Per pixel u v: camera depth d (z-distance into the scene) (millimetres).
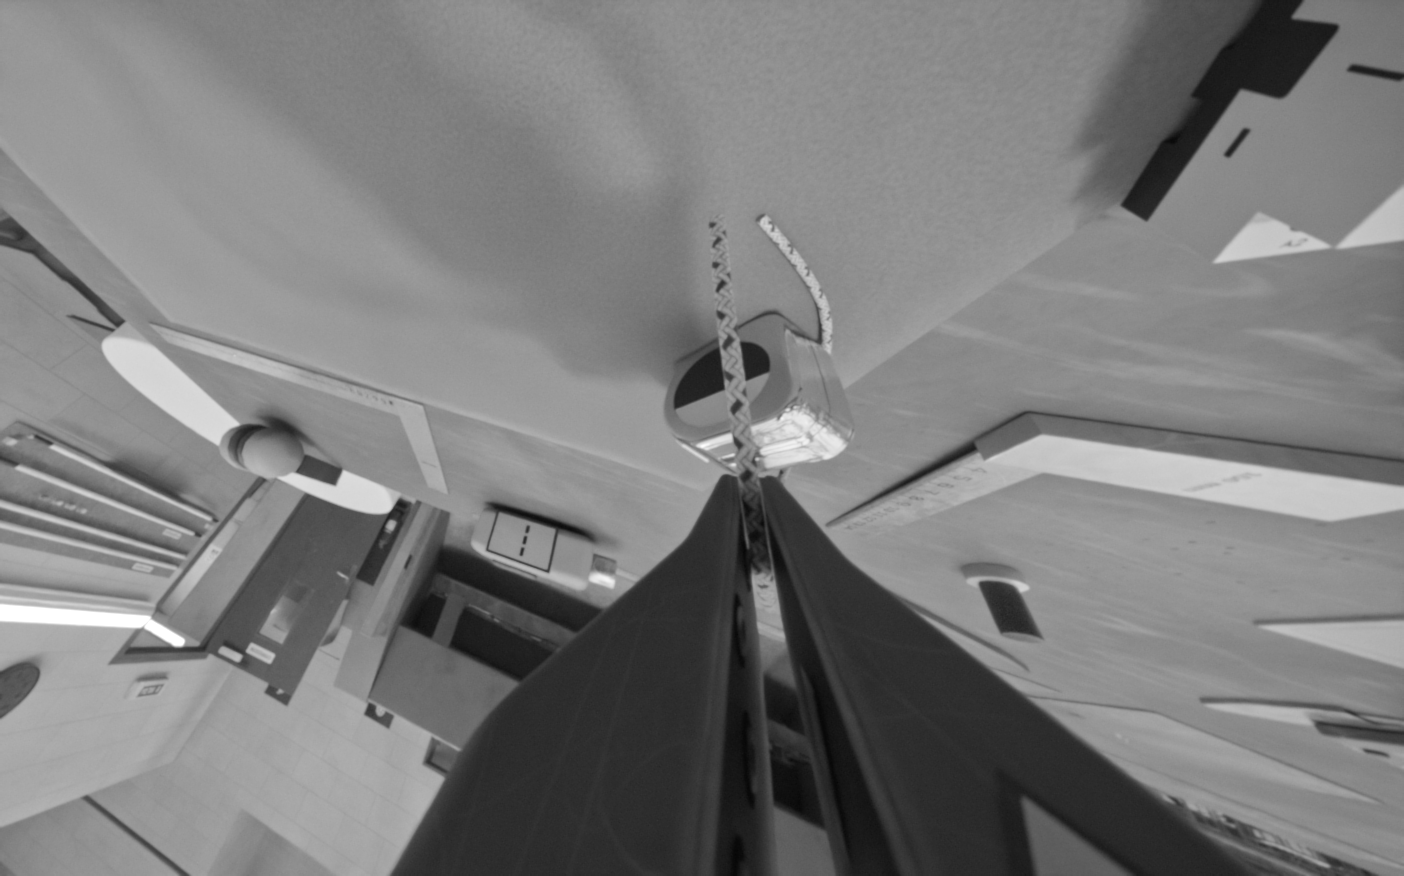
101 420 1951
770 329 146
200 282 314
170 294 355
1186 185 84
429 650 1672
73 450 1861
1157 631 222
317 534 3837
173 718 3048
